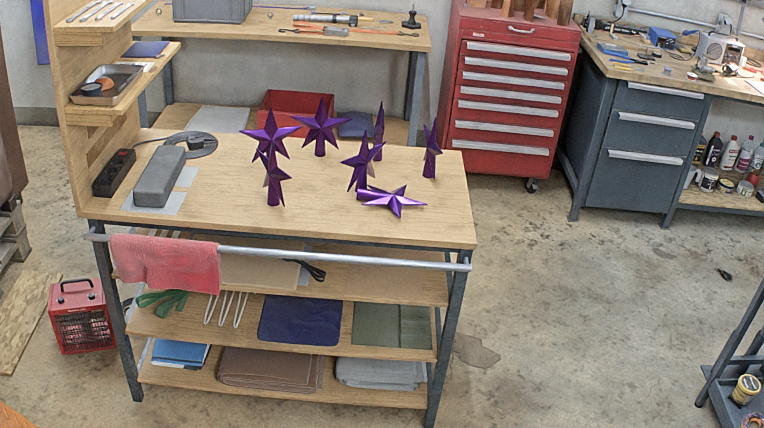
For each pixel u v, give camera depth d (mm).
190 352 2195
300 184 1872
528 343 2576
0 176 2383
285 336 2012
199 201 1757
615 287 2922
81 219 3020
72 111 1497
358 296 1846
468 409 2268
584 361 2505
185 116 3553
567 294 2856
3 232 2483
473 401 2301
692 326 2717
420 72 3055
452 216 1797
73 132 1569
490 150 3337
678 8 3298
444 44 3495
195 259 1683
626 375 2448
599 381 2416
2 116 2743
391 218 1764
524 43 3014
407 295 1862
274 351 2194
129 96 1563
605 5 3321
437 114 3682
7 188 2458
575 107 3509
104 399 2136
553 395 2345
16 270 2650
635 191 3233
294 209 1762
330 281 1891
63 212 3054
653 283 2967
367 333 2056
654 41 3241
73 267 2715
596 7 3331
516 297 2814
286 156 1936
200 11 3003
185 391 2220
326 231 1690
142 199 1691
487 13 3021
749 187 3355
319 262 1960
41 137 3686
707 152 3614
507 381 2394
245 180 1867
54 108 3740
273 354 2178
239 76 3625
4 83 2719
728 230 3433
